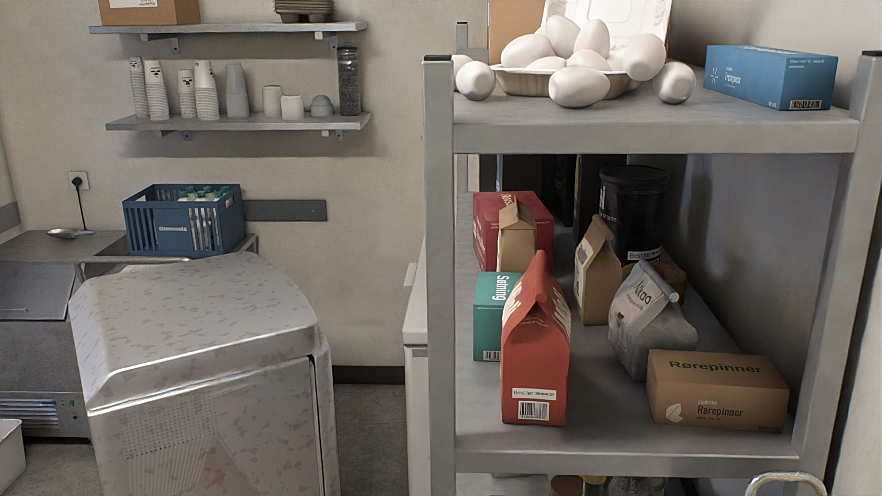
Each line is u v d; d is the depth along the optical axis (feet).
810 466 2.613
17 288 9.430
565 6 3.413
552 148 2.291
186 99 9.766
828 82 2.400
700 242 4.219
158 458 5.971
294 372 6.394
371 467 9.528
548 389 2.767
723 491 3.809
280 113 9.845
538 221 4.184
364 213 10.680
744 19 3.540
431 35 9.788
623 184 4.071
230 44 9.966
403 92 10.062
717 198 3.925
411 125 10.209
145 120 9.649
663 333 3.075
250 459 6.417
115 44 10.047
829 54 2.684
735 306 3.645
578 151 2.289
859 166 2.246
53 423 9.756
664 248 5.026
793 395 2.975
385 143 10.314
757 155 3.368
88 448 10.019
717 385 2.738
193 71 10.115
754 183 3.403
